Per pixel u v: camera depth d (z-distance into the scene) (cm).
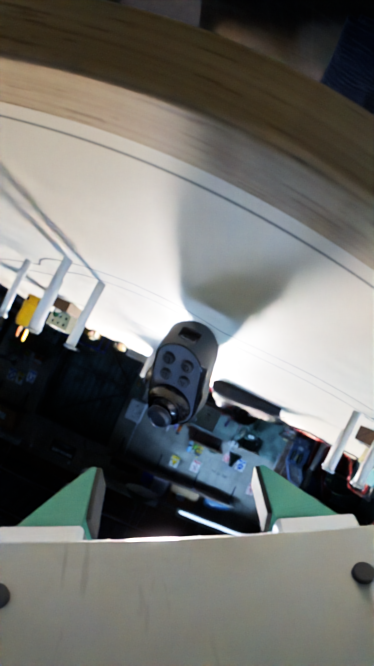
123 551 7.7
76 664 5.4
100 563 7.2
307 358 14.9
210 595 7.4
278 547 8.9
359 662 7.0
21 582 6.2
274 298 9.7
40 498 486.1
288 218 5.4
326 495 463.5
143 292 15.3
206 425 480.0
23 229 10.7
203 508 661.6
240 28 26.6
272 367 20.8
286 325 11.7
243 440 657.9
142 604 6.8
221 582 7.7
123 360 584.6
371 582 8.7
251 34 27.6
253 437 636.5
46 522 9.3
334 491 402.8
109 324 37.8
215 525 566.5
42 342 503.5
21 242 13.0
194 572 7.8
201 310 14.5
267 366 21.2
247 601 7.5
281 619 7.4
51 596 6.3
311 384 20.4
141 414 571.6
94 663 5.6
